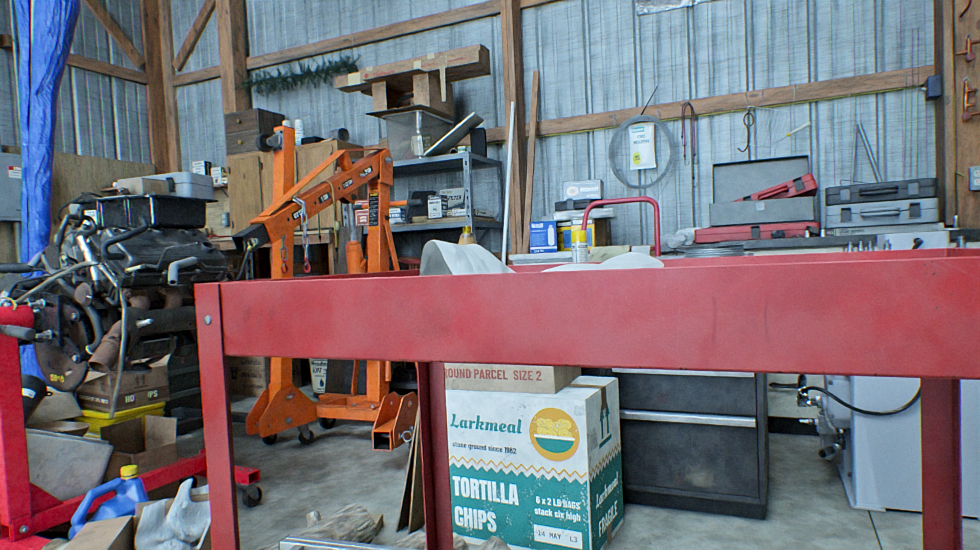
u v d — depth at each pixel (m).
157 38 5.178
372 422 3.452
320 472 2.654
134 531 1.786
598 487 1.800
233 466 0.675
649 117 3.546
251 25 4.835
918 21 3.060
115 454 2.166
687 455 2.030
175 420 2.300
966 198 2.878
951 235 2.499
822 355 0.405
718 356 0.432
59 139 4.487
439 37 4.165
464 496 1.921
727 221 3.128
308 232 3.887
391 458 2.800
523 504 1.827
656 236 2.749
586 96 3.781
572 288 0.473
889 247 1.997
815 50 3.261
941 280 0.376
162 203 1.964
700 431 2.008
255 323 0.610
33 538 1.766
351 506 1.909
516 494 1.836
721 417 1.962
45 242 2.471
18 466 1.767
